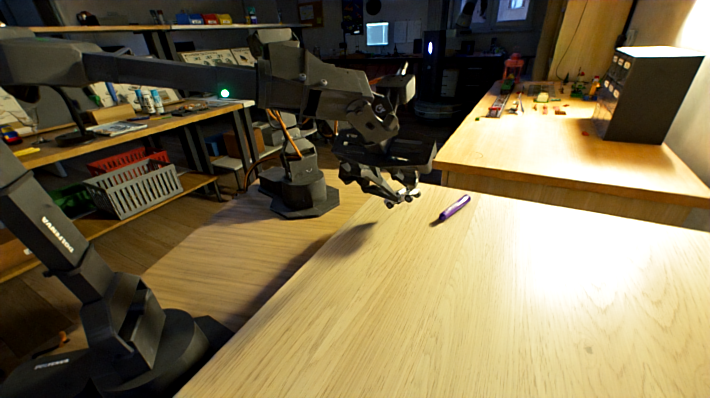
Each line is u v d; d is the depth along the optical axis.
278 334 0.367
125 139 1.332
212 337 0.491
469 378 0.309
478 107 1.409
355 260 0.479
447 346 0.341
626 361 0.315
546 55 2.514
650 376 0.301
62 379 0.395
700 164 0.739
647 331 0.344
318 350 0.346
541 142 0.956
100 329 0.322
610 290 0.398
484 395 0.294
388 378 0.313
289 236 0.744
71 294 1.523
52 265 0.298
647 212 0.699
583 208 0.761
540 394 0.292
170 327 0.424
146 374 0.365
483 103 1.476
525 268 0.442
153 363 0.377
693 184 0.670
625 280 0.412
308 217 0.813
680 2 1.069
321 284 0.437
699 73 0.839
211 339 0.488
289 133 0.802
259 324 0.382
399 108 4.743
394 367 0.323
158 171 1.835
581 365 0.314
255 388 0.312
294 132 0.811
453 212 0.572
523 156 0.864
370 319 0.379
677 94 0.813
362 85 0.319
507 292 0.405
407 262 0.468
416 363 0.326
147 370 0.368
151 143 3.805
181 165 3.055
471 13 3.202
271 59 0.293
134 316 0.370
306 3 5.344
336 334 0.363
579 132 1.019
